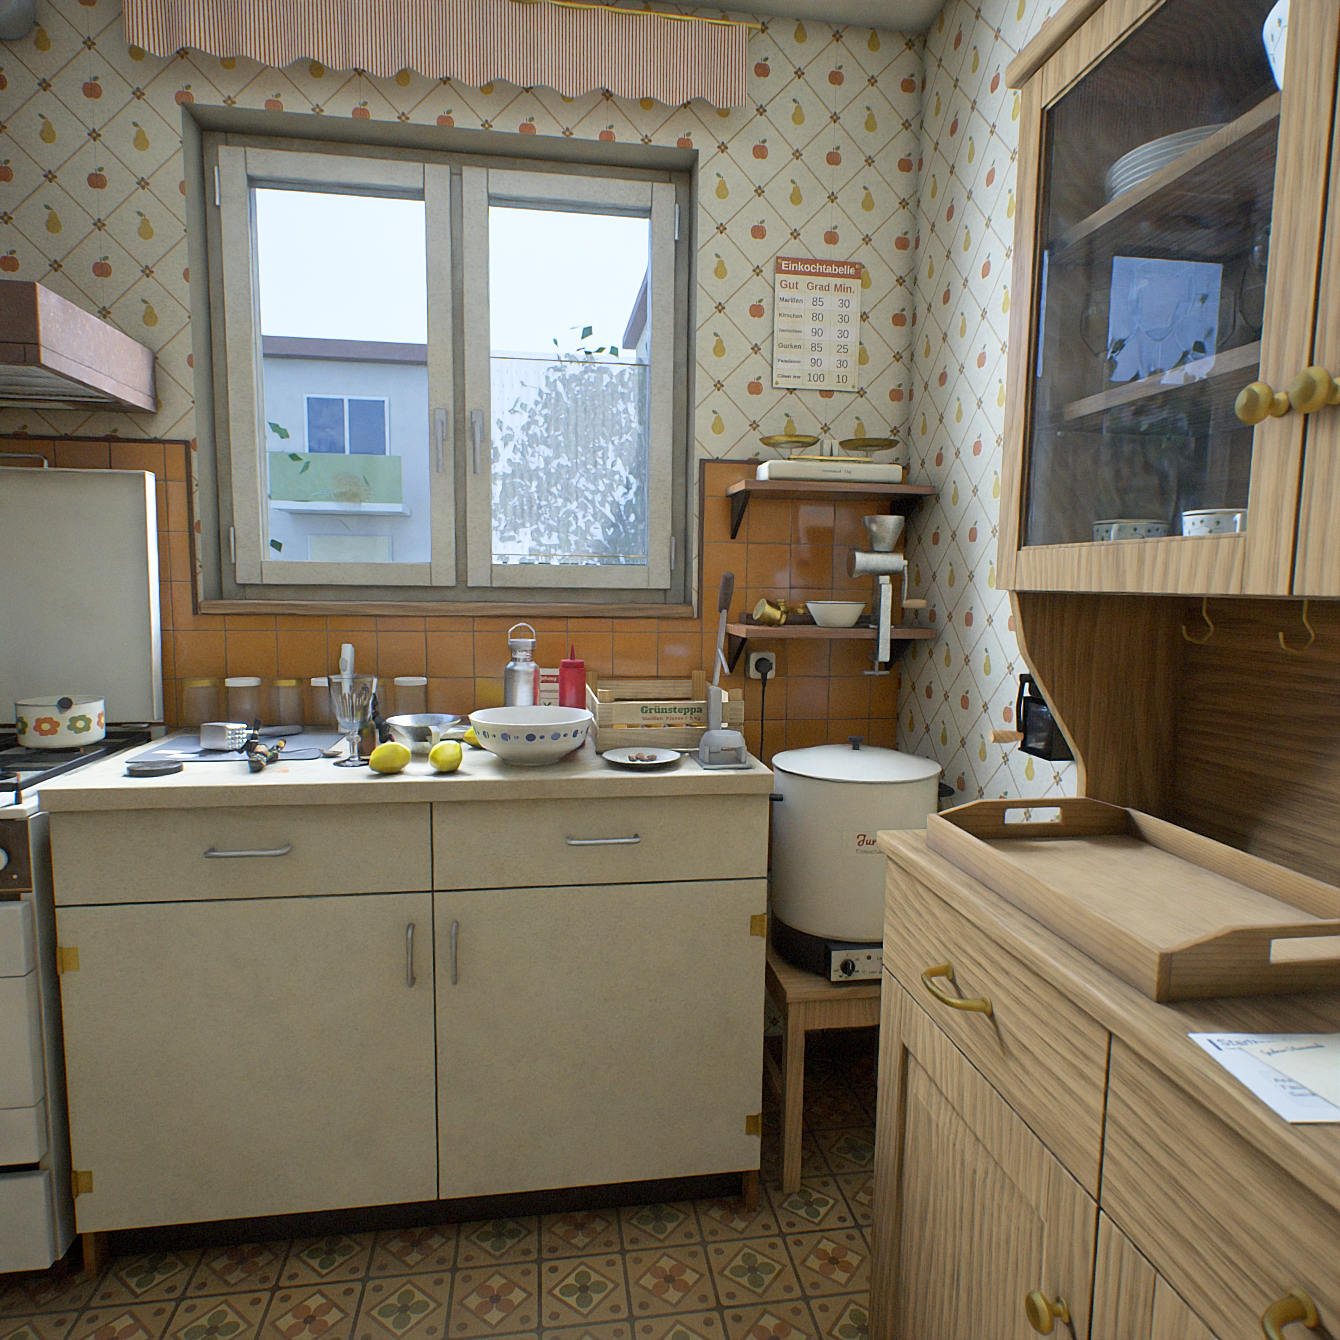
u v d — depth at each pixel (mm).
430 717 1800
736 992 1648
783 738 2210
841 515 2170
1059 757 1410
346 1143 1564
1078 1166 790
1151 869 1043
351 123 1933
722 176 2043
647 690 2106
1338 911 874
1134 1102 715
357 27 1813
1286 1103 584
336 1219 1648
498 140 1999
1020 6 1663
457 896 1546
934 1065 1078
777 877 1858
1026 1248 882
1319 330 698
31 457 1824
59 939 1451
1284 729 1065
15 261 1839
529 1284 1543
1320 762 1016
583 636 2104
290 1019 1524
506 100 1953
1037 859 1075
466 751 1747
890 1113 1213
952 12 1935
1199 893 963
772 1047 2292
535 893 1567
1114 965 778
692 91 1932
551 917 1577
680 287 2168
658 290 2137
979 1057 967
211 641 1975
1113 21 945
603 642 2113
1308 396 671
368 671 2035
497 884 1555
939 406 2006
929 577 2061
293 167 1984
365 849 1512
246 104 1874
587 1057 1616
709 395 2093
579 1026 1607
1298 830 1046
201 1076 1511
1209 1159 635
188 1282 1537
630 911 1599
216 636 1976
